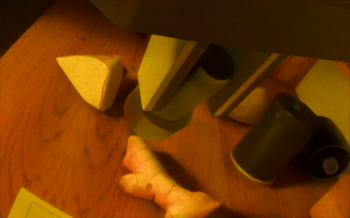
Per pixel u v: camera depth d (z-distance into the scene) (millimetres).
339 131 775
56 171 309
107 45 605
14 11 1724
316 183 626
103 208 310
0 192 232
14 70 386
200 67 145
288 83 1025
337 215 476
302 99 972
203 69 144
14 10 1731
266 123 495
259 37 111
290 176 599
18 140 304
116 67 448
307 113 518
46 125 354
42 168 298
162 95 143
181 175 440
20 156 288
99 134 407
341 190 500
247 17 104
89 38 583
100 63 433
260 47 114
